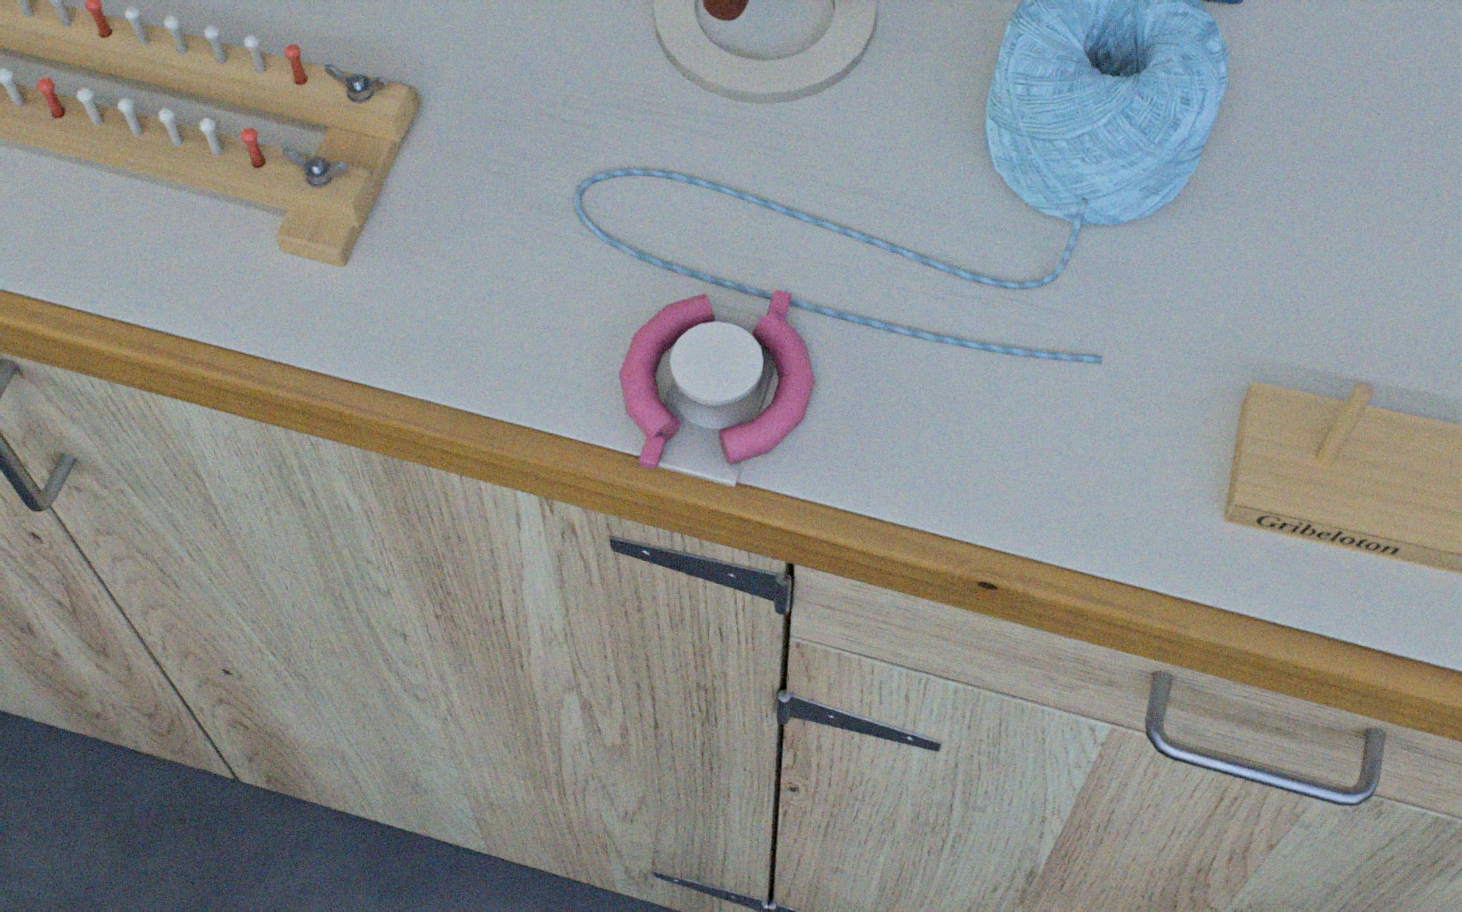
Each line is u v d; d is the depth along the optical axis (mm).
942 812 1159
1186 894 1158
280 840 1663
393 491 985
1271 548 814
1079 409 847
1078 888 1206
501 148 916
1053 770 1049
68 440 1054
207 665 1338
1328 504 802
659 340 842
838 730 1092
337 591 1135
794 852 1315
